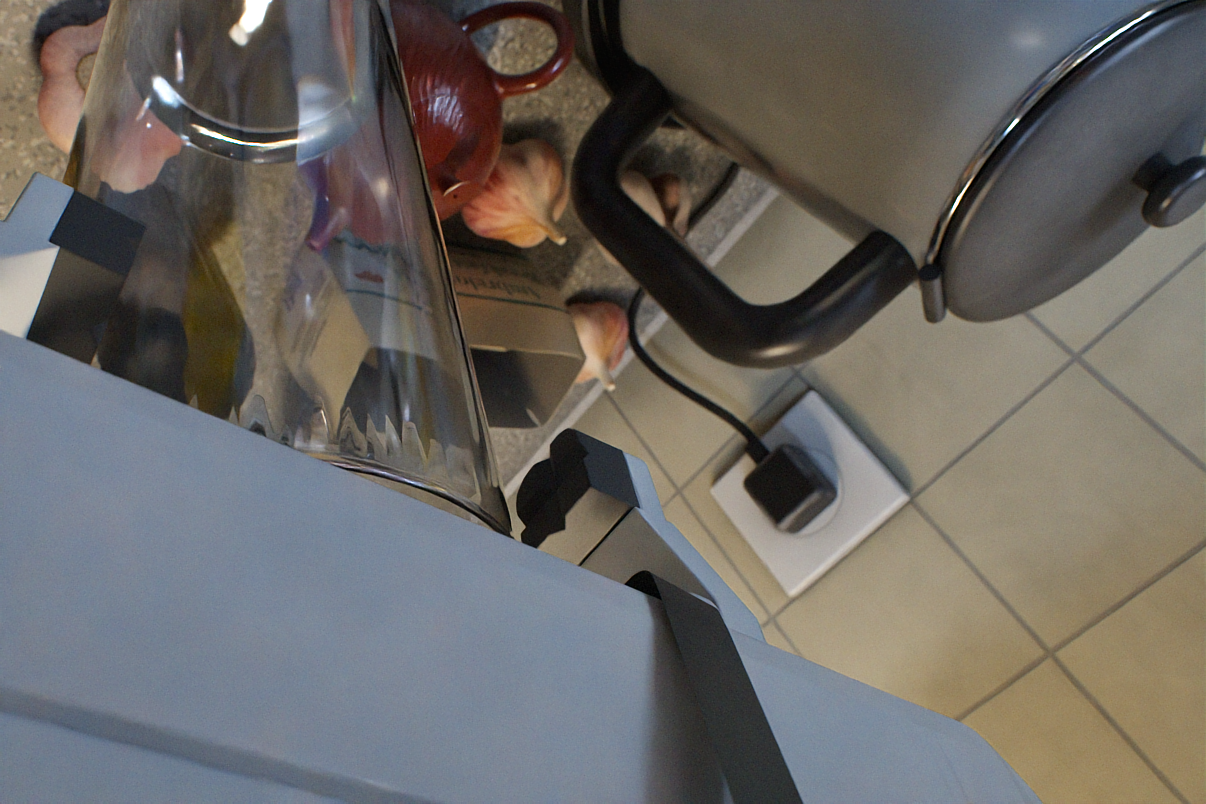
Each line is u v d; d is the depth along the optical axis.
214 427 0.094
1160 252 0.456
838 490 0.539
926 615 0.508
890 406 0.534
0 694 0.065
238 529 0.086
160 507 0.083
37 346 0.089
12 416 0.081
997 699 0.480
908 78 0.321
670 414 0.632
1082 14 0.293
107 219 0.126
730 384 0.604
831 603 0.544
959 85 0.310
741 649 0.119
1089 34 0.291
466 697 0.087
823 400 0.554
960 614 0.497
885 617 0.522
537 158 0.477
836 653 0.538
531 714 0.090
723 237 0.615
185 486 0.086
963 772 0.128
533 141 0.483
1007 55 0.301
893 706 0.131
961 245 0.325
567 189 0.501
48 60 0.354
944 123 0.314
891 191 0.337
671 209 0.533
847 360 0.554
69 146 0.360
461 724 0.085
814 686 0.122
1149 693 0.438
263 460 0.094
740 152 0.407
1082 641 0.459
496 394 0.560
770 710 0.113
